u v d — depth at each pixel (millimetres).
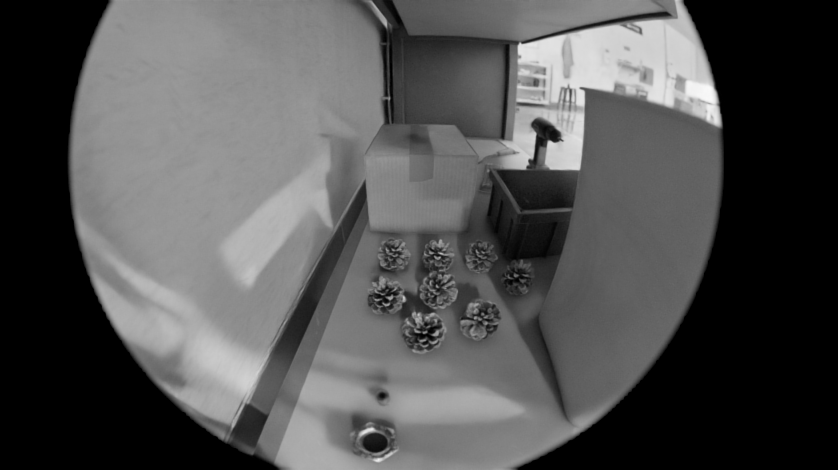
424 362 235
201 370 128
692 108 3023
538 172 517
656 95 3592
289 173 380
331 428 141
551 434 94
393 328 291
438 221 496
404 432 142
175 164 159
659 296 72
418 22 756
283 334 298
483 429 133
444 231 505
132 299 84
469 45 1105
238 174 254
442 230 504
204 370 132
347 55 639
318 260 475
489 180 716
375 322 301
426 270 405
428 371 222
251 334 234
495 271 385
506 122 1171
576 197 214
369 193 484
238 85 242
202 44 173
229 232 232
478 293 343
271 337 277
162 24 116
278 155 346
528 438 102
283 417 142
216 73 202
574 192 521
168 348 101
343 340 268
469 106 1218
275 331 291
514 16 557
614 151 145
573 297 189
